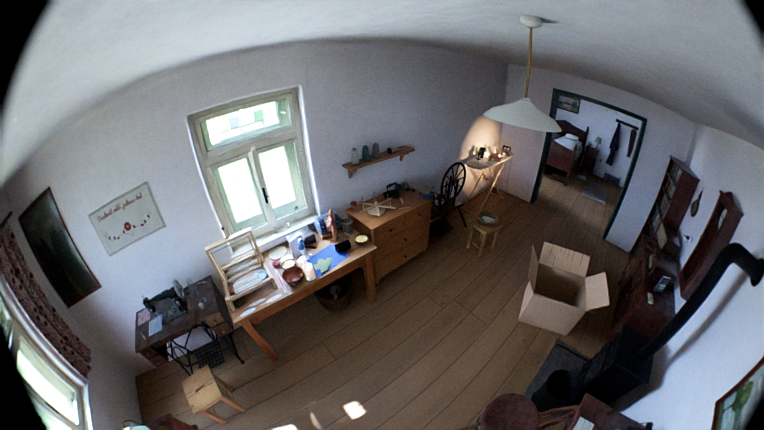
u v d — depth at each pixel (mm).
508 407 1134
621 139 4497
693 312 567
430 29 1211
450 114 2953
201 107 1203
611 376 1000
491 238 3310
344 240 2145
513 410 1109
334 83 1813
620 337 1096
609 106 2410
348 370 1817
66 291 557
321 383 1693
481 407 1488
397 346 2030
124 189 961
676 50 264
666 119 1743
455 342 2040
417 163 2922
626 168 4643
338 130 2044
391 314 2333
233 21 555
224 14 457
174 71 932
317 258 1949
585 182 5006
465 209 3905
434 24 1054
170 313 1281
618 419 649
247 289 1500
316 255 1979
